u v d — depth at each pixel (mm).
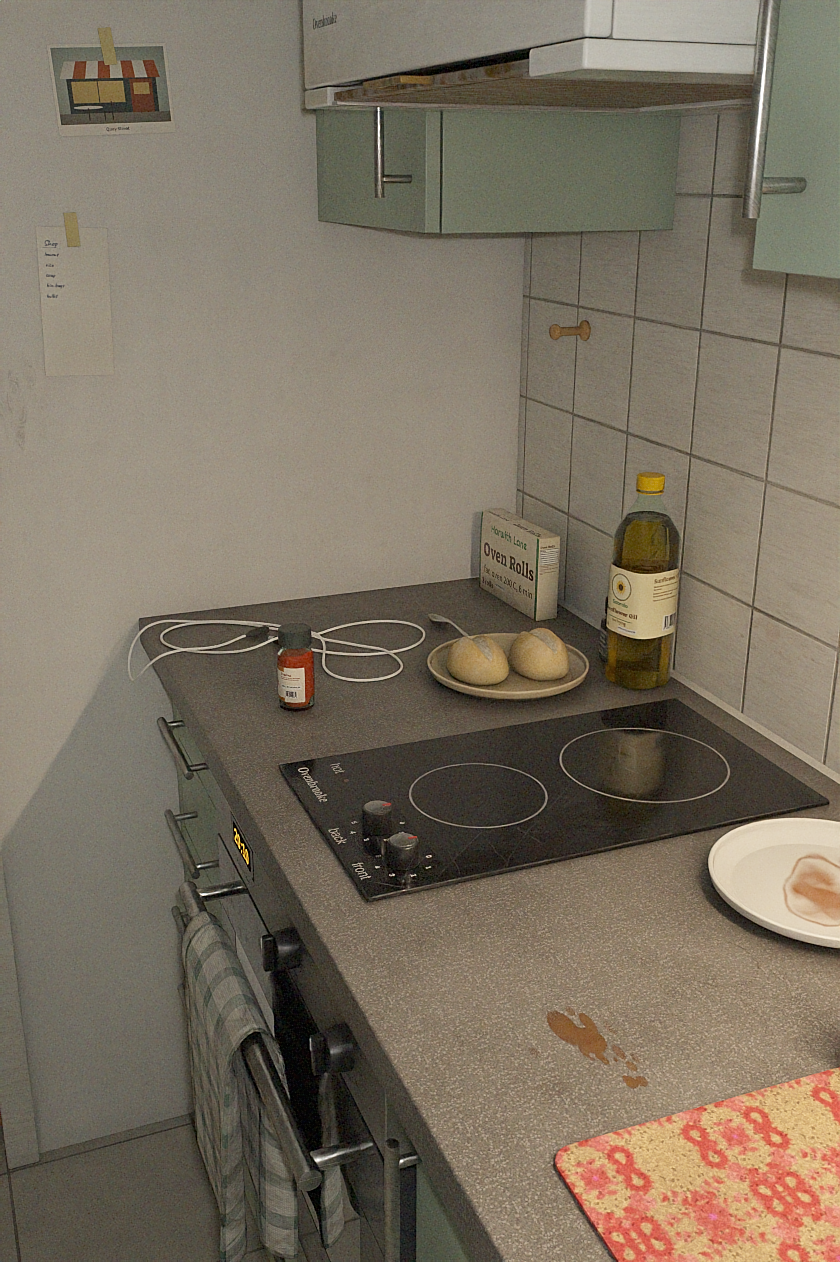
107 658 1836
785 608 1399
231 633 1772
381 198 1507
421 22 1002
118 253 1660
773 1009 980
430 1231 1016
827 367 1285
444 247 1824
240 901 1458
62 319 1659
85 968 1990
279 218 1723
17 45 1539
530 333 1885
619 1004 985
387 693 1570
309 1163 1068
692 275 1483
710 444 1492
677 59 805
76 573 1778
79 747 1865
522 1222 781
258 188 1700
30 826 1877
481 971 1024
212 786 1670
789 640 1399
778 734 1440
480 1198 799
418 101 1222
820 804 1291
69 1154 2068
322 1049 1071
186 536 1821
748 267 1384
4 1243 1898
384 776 1341
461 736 1437
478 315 1879
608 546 1748
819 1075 904
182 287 1704
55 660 1808
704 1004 985
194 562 1838
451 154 1378
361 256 1783
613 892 1137
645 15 788
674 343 1535
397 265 1807
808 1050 935
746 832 1209
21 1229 1923
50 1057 2019
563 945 1059
